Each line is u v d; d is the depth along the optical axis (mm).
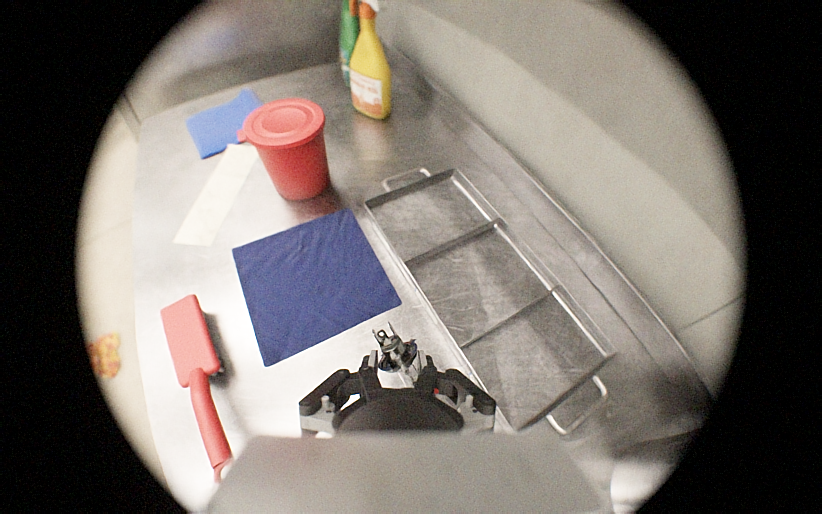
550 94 461
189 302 372
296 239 484
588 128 427
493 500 61
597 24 339
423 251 486
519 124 550
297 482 65
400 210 528
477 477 68
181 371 326
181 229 480
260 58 788
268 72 832
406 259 475
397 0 713
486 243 503
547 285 466
